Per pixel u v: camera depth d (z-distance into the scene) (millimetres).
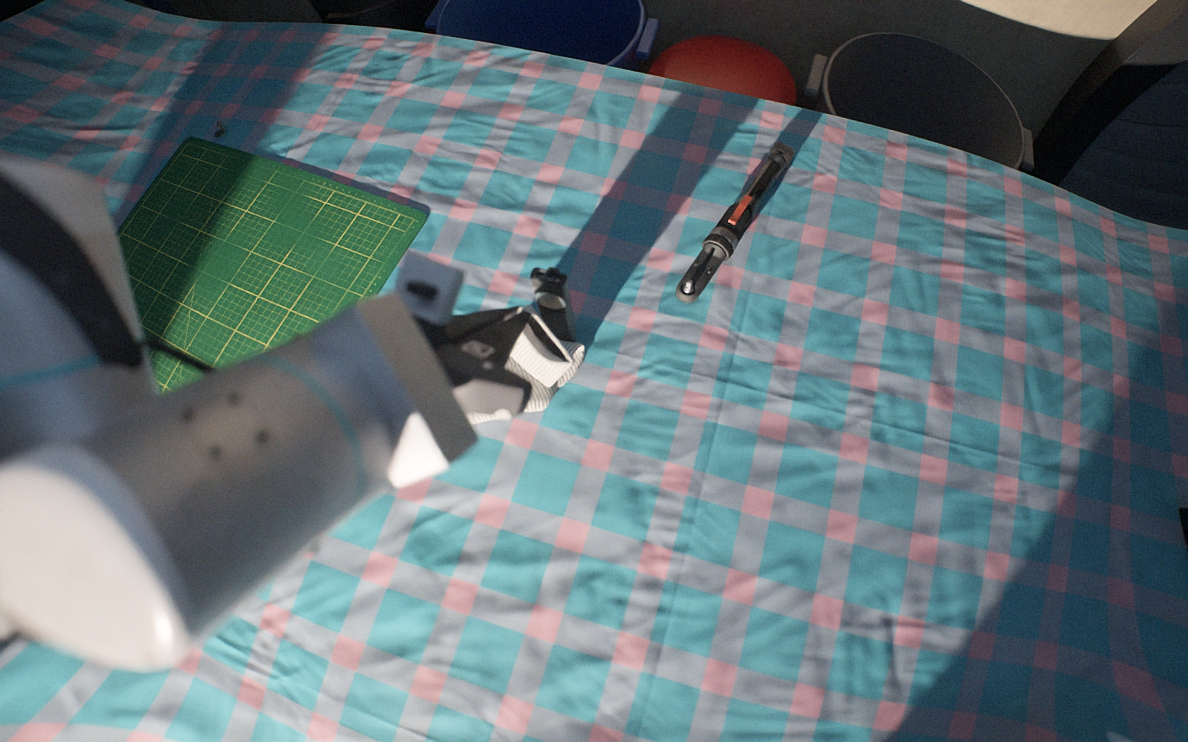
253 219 783
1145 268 759
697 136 835
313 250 762
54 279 235
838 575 612
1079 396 684
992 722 545
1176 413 673
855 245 765
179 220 787
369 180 808
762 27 1359
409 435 312
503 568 616
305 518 261
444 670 579
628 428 673
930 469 654
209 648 576
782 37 1367
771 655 583
